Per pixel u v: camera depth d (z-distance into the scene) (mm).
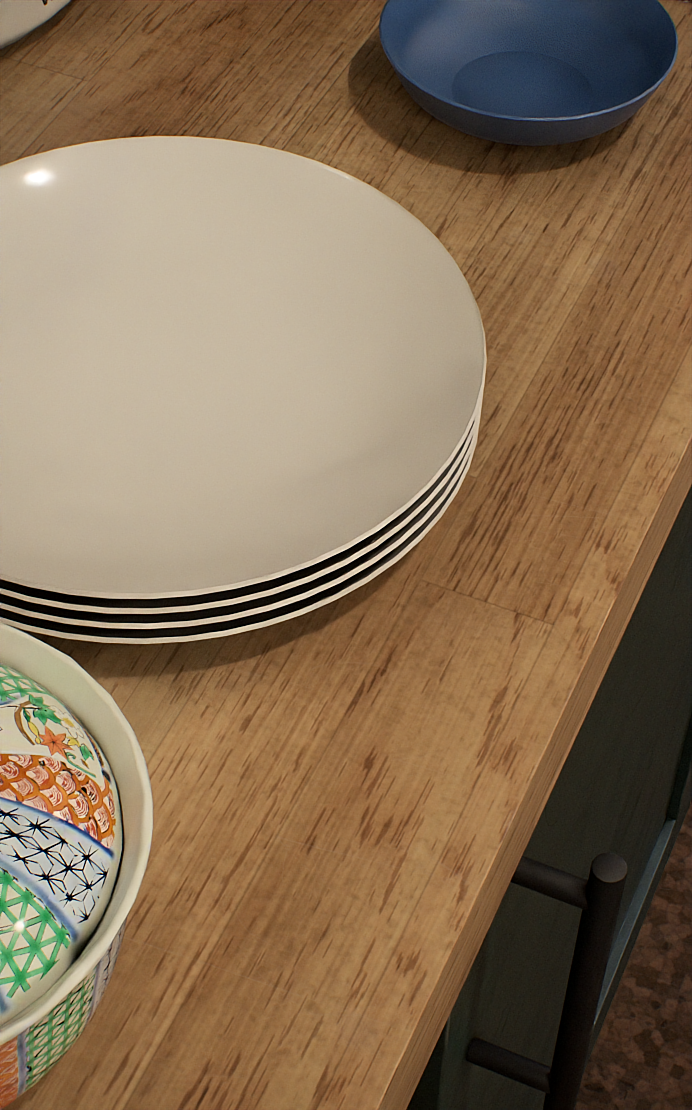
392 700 564
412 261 636
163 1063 487
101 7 793
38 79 759
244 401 609
